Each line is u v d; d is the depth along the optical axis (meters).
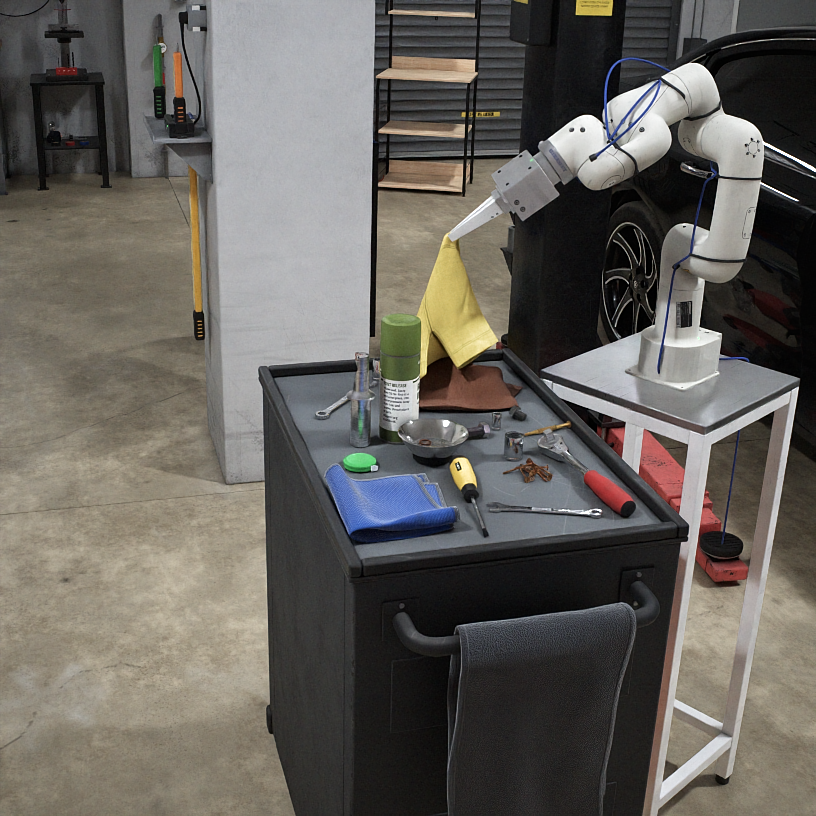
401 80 8.514
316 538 1.743
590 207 3.817
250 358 3.666
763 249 3.844
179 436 4.146
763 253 3.845
